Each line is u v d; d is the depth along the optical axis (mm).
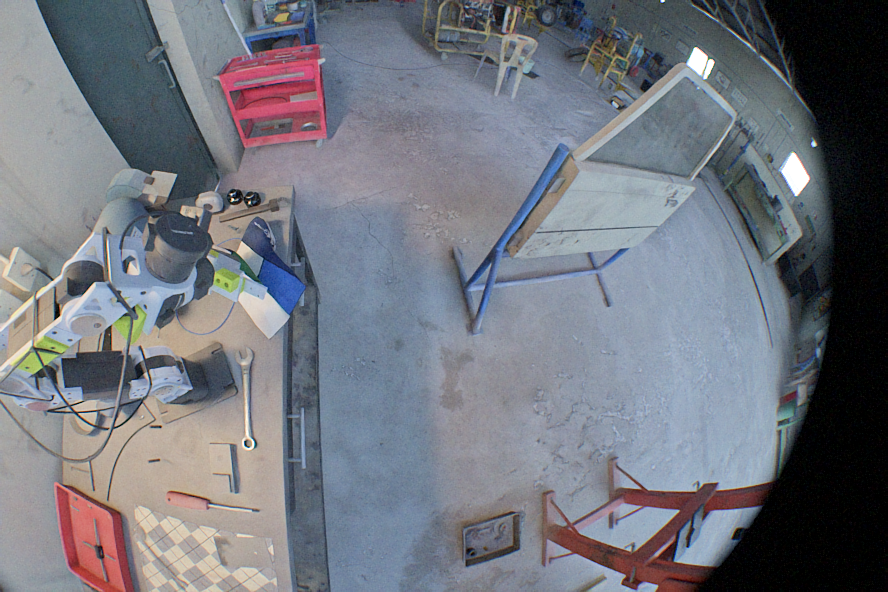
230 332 595
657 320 1254
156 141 1266
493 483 966
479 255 1642
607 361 1194
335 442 1148
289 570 315
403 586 699
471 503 926
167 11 985
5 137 326
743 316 966
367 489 1017
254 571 306
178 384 416
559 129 2416
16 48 261
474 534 825
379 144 2231
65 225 588
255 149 2209
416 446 1116
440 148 2188
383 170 2060
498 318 1424
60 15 431
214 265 371
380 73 3015
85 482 359
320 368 1345
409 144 2222
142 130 1133
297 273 1636
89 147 667
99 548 246
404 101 2616
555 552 646
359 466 1081
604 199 751
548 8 3846
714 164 2315
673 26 3537
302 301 742
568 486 863
